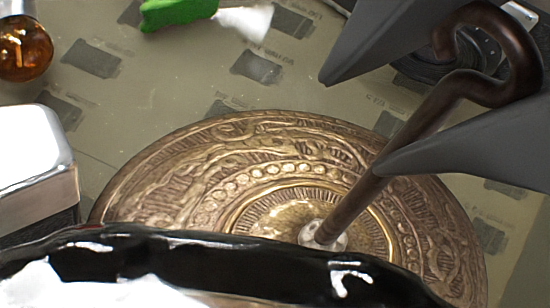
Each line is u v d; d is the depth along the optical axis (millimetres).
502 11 132
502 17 132
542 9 282
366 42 136
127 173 265
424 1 122
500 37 132
